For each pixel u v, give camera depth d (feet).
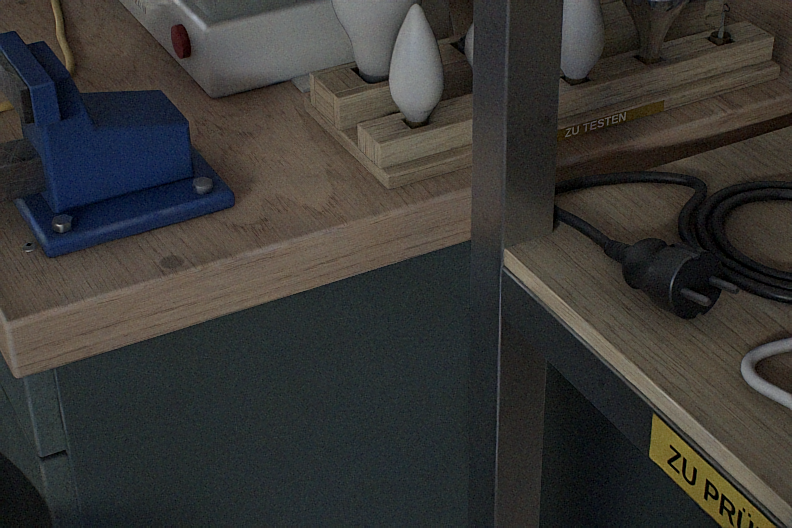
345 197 3.058
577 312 2.595
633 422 2.507
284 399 3.298
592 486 3.967
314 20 3.444
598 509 4.028
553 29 2.571
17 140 2.970
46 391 2.998
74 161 2.903
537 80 2.609
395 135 3.081
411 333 3.382
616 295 2.636
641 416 2.478
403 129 3.101
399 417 3.496
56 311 2.750
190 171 3.040
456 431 3.612
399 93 3.048
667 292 2.513
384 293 3.285
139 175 2.987
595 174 3.227
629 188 2.938
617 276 2.685
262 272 2.929
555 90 2.640
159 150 2.981
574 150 3.201
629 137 3.244
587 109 3.274
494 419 3.000
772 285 2.625
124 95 3.055
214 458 3.285
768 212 2.855
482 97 2.668
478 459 3.126
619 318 2.578
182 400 3.162
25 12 3.852
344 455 3.471
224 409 3.229
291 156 3.203
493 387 2.962
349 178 3.121
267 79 3.461
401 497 3.633
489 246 2.806
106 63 3.596
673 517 4.209
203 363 3.140
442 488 3.688
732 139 3.377
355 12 3.114
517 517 3.169
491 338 2.909
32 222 2.932
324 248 2.973
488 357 2.945
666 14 3.228
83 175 2.927
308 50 3.476
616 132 3.264
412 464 3.595
